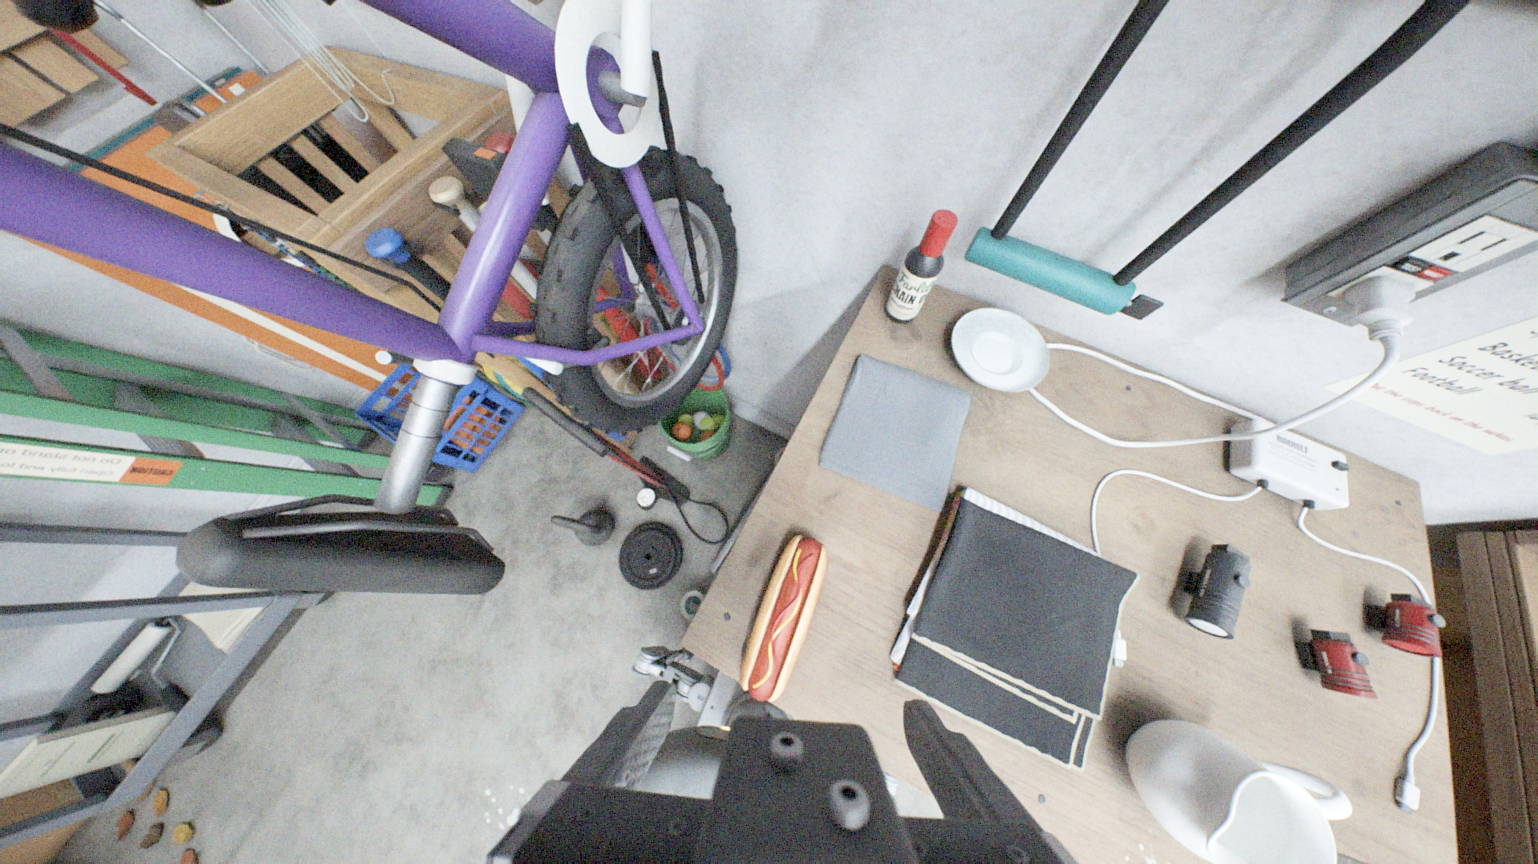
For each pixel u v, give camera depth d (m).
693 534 1.222
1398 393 0.294
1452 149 0.184
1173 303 0.335
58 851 0.917
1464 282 0.222
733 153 0.436
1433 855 0.239
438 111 0.557
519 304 0.985
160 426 0.655
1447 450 0.309
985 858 0.062
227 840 0.933
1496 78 0.161
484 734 1.025
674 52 0.361
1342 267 0.225
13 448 0.519
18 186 0.102
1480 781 0.314
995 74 0.263
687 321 0.486
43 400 0.533
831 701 0.299
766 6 0.293
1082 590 0.305
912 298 0.389
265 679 1.088
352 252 0.418
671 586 1.168
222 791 0.976
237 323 0.878
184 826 0.942
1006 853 0.063
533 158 0.248
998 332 0.413
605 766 0.097
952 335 0.401
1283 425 0.247
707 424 1.246
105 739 0.821
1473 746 0.327
